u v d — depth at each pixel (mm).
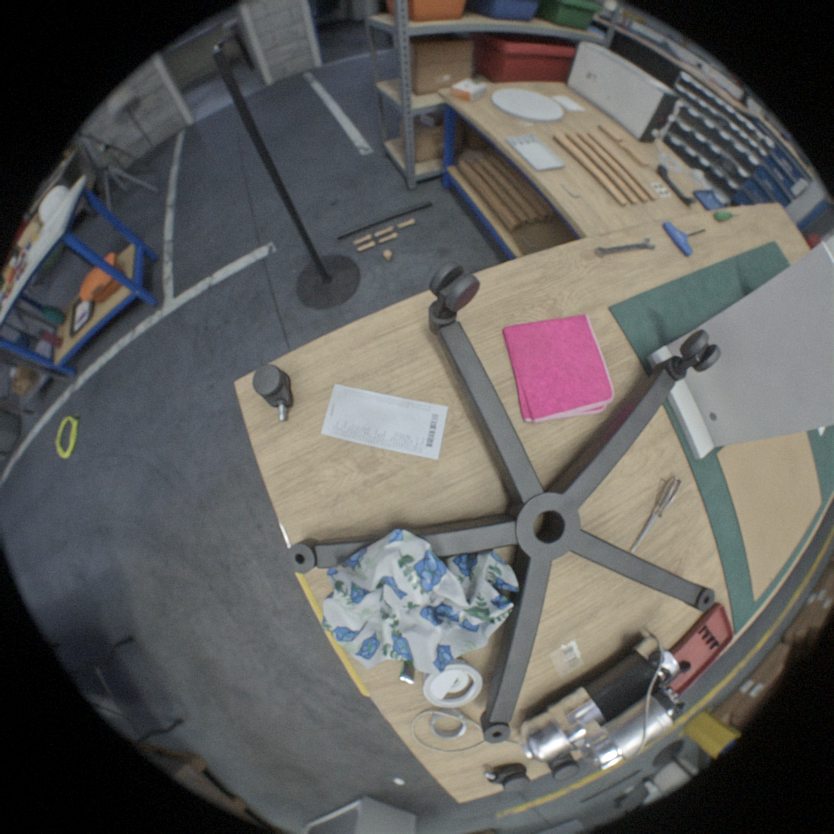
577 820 742
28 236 594
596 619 386
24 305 1574
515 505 388
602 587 396
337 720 1018
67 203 658
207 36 1733
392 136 1710
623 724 231
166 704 951
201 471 1258
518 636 318
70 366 1383
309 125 1778
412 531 370
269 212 1567
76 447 1266
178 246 1542
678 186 878
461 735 344
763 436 310
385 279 1449
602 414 450
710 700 947
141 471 1250
